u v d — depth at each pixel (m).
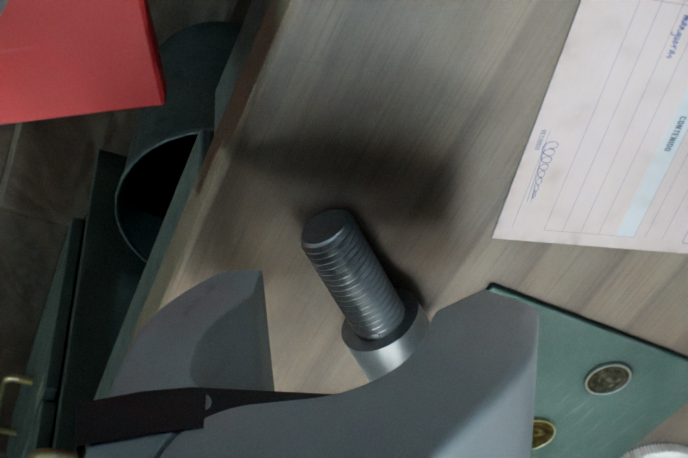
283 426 0.198
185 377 0.215
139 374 0.216
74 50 0.330
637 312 0.375
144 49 0.332
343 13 0.275
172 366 0.219
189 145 1.237
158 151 1.181
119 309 1.082
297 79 0.289
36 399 1.041
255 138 0.303
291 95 0.293
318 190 0.319
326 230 0.315
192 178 0.455
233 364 0.251
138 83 0.342
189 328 0.235
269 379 0.288
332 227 0.315
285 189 0.318
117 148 1.267
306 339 0.369
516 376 0.215
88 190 1.310
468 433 0.195
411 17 0.278
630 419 0.419
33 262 1.391
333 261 0.314
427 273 0.350
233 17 1.151
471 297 0.255
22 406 1.251
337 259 0.313
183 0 1.129
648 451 0.438
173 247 0.354
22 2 0.316
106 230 1.162
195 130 0.958
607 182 0.327
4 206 1.316
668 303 0.373
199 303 0.251
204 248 0.332
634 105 0.305
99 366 1.015
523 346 0.228
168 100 1.029
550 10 0.280
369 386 0.208
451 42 0.285
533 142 0.312
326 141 0.306
